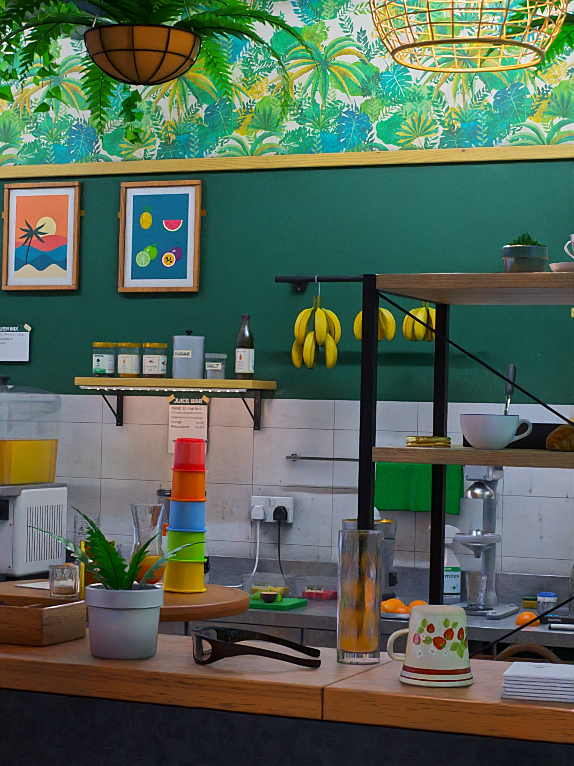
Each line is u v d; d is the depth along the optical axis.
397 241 5.847
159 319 6.191
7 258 6.429
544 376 5.639
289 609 5.322
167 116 6.196
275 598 5.342
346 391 5.907
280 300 6.009
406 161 5.821
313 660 2.116
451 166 5.778
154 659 2.161
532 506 5.646
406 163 5.825
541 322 5.647
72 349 6.327
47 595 3.755
